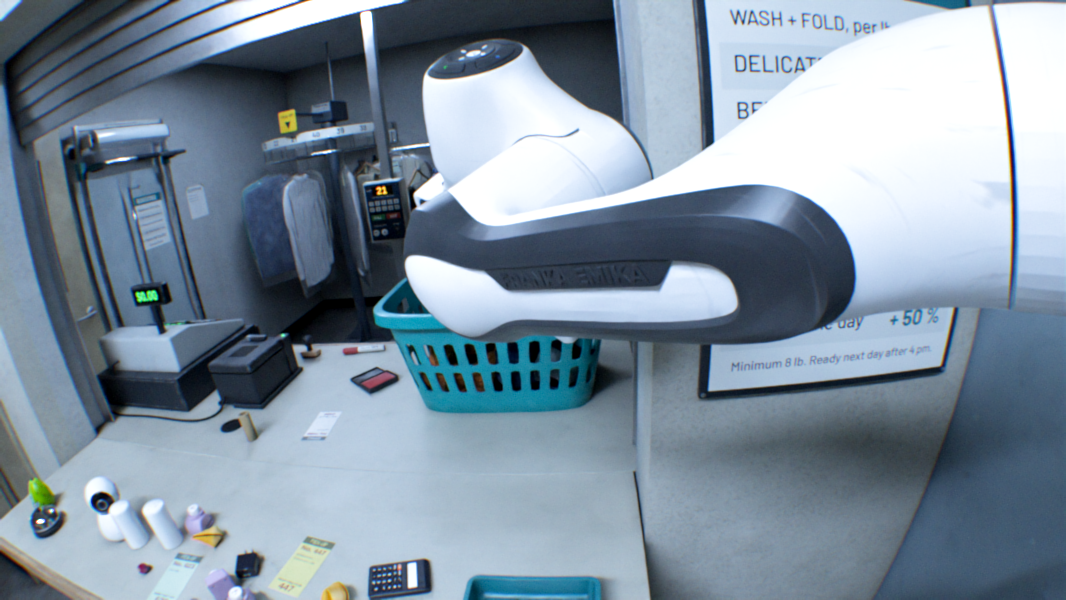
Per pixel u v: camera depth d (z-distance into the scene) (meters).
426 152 4.194
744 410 0.584
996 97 0.084
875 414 0.567
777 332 0.147
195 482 0.839
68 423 0.906
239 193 3.476
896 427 0.570
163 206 2.640
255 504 0.783
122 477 0.839
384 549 0.682
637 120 0.551
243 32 0.676
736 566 0.684
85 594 0.516
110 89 0.727
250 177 3.616
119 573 0.580
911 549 0.610
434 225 0.252
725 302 0.153
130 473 0.855
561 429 0.962
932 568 0.540
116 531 0.641
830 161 0.121
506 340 0.280
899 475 0.598
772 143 0.134
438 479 0.843
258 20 0.667
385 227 2.508
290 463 0.906
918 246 0.115
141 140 2.227
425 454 0.919
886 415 0.565
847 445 0.587
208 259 3.112
